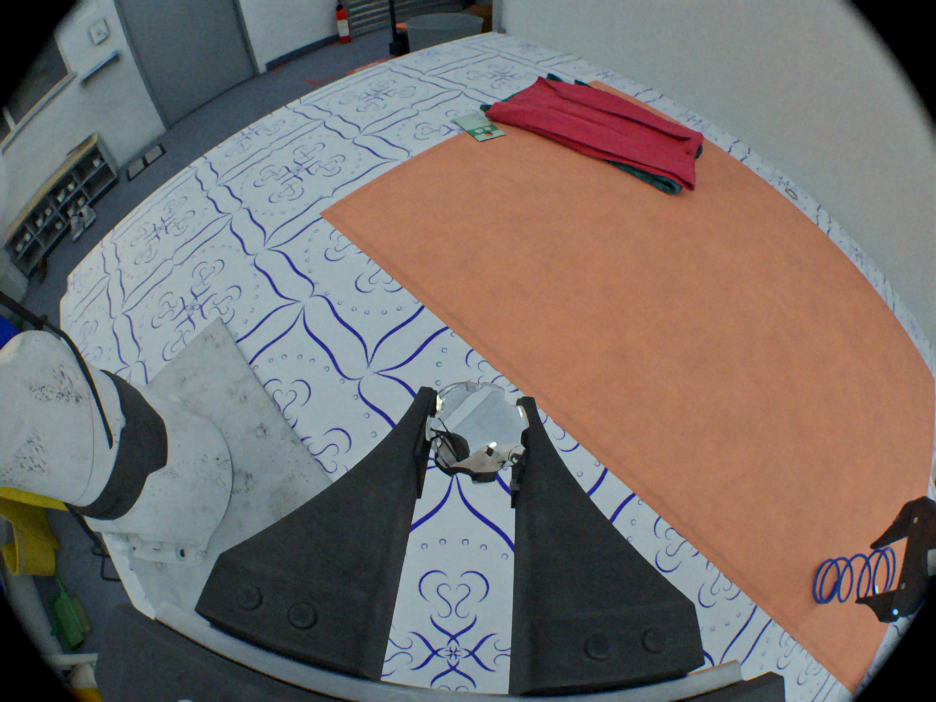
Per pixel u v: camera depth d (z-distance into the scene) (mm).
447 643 256
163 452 227
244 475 311
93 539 237
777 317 399
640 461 325
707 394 353
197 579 259
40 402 112
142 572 251
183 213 500
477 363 373
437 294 409
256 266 435
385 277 421
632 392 357
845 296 424
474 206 472
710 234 462
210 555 272
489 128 559
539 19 746
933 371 350
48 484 117
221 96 2355
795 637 213
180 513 242
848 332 390
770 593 248
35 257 1533
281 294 414
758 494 300
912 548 108
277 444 326
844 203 479
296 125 600
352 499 66
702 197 501
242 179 527
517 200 478
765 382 358
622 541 60
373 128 574
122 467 179
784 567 258
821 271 445
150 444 212
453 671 243
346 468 326
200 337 379
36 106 903
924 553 84
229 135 1943
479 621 265
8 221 1187
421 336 387
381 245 442
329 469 325
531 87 644
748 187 530
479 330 388
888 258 432
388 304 405
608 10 602
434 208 471
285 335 389
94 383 171
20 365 101
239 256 445
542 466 78
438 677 240
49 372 124
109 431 172
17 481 91
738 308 404
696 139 519
